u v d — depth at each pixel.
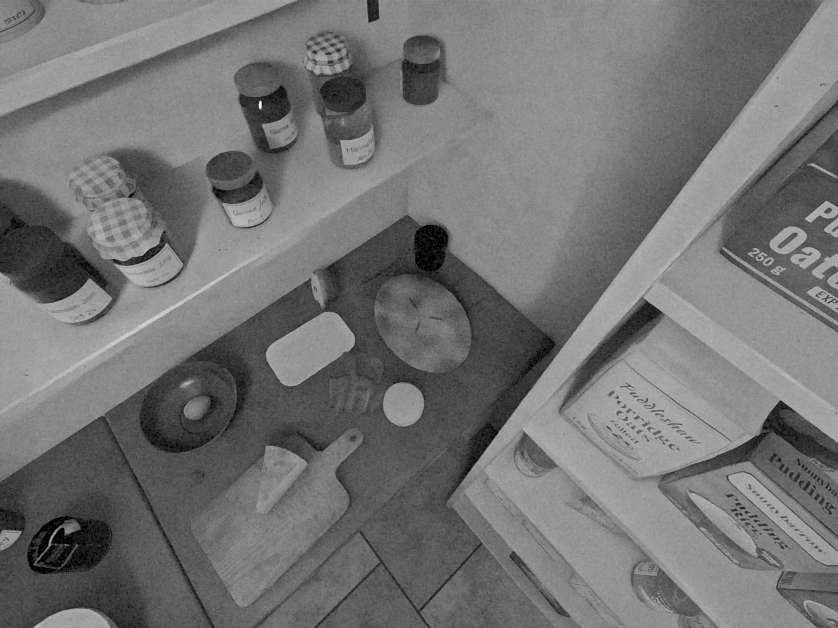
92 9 0.341
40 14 0.331
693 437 0.401
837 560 0.371
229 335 1.011
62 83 0.315
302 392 0.941
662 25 0.479
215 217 0.609
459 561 1.479
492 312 1.047
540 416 0.581
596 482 0.539
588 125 0.620
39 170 0.545
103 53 0.320
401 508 1.562
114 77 0.533
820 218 0.228
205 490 0.839
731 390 0.368
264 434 0.894
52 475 0.851
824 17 0.148
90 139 0.561
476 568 1.469
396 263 1.106
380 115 0.728
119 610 0.741
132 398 0.932
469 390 0.946
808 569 0.404
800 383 0.239
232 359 0.980
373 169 0.661
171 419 0.895
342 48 0.630
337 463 0.849
